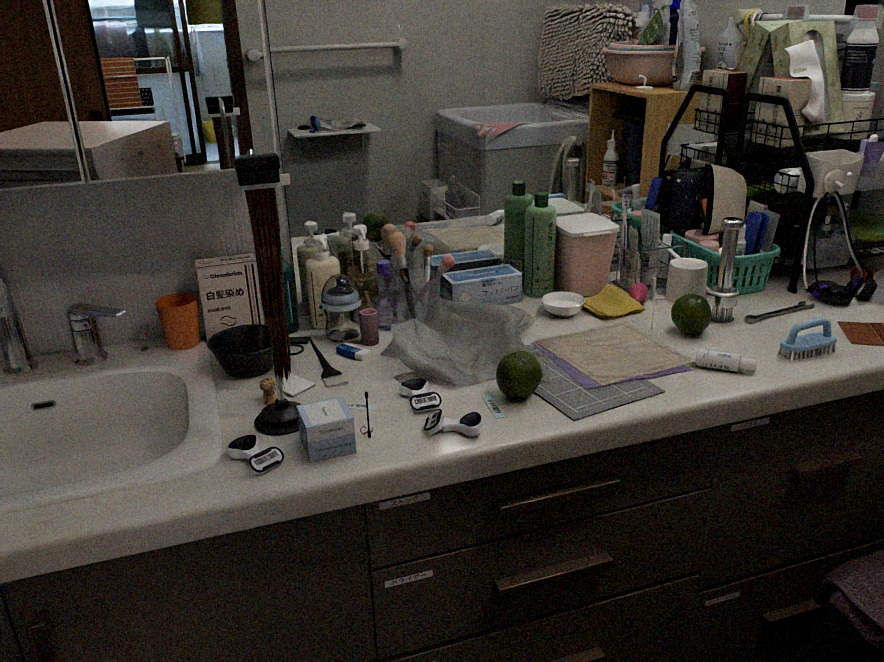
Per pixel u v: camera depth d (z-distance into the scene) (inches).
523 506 44.48
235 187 54.23
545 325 56.79
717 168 64.44
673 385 47.68
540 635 50.42
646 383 47.74
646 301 60.68
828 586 51.96
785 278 64.69
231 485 38.99
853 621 47.83
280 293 38.36
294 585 42.39
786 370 49.17
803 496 53.74
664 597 53.03
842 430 52.41
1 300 48.66
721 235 64.71
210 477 39.69
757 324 56.00
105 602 38.96
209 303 53.45
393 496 40.72
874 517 57.38
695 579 53.37
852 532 57.20
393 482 40.37
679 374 49.02
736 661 58.67
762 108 62.41
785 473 52.19
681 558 52.05
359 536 42.56
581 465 45.89
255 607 42.10
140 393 51.34
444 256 55.89
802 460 52.25
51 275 52.50
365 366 51.21
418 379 47.66
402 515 42.97
